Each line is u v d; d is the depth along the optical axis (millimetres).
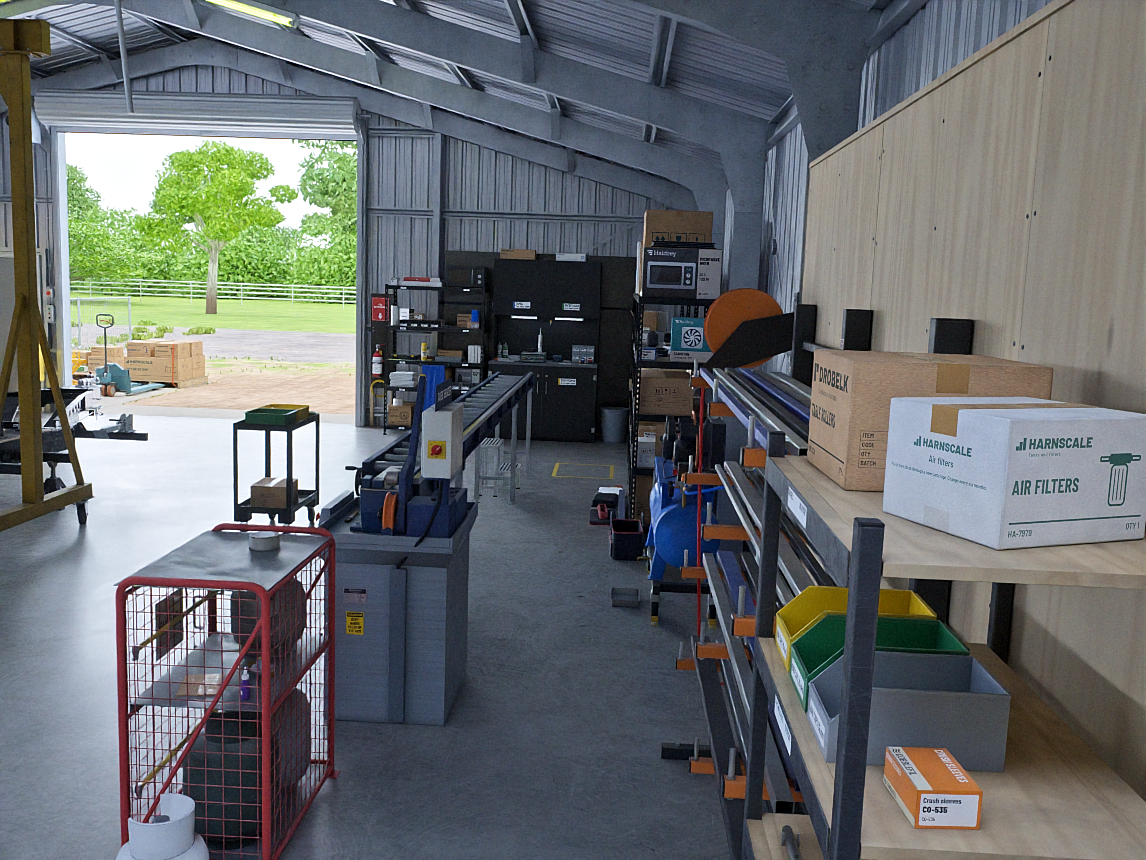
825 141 4314
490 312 13077
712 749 3308
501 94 10368
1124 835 1264
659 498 6398
